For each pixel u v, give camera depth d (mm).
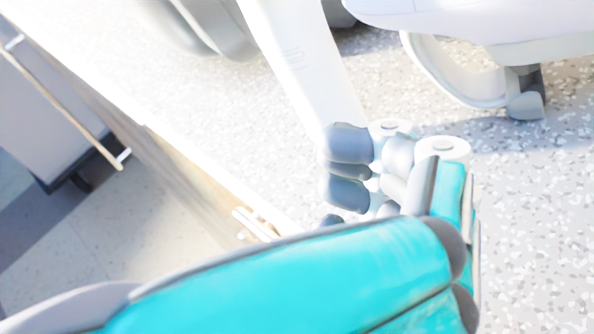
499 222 256
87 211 1849
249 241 614
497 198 265
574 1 205
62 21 594
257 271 60
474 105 296
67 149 1746
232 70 416
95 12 577
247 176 338
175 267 1547
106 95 599
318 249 64
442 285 68
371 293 63
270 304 58
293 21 240
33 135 1661
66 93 1672
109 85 473
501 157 278
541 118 284
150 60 471
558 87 292
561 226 244
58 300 60
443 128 304
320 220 134
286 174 327
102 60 504
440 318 73
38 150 1689
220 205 643
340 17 357
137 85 454
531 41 236
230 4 333
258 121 367
